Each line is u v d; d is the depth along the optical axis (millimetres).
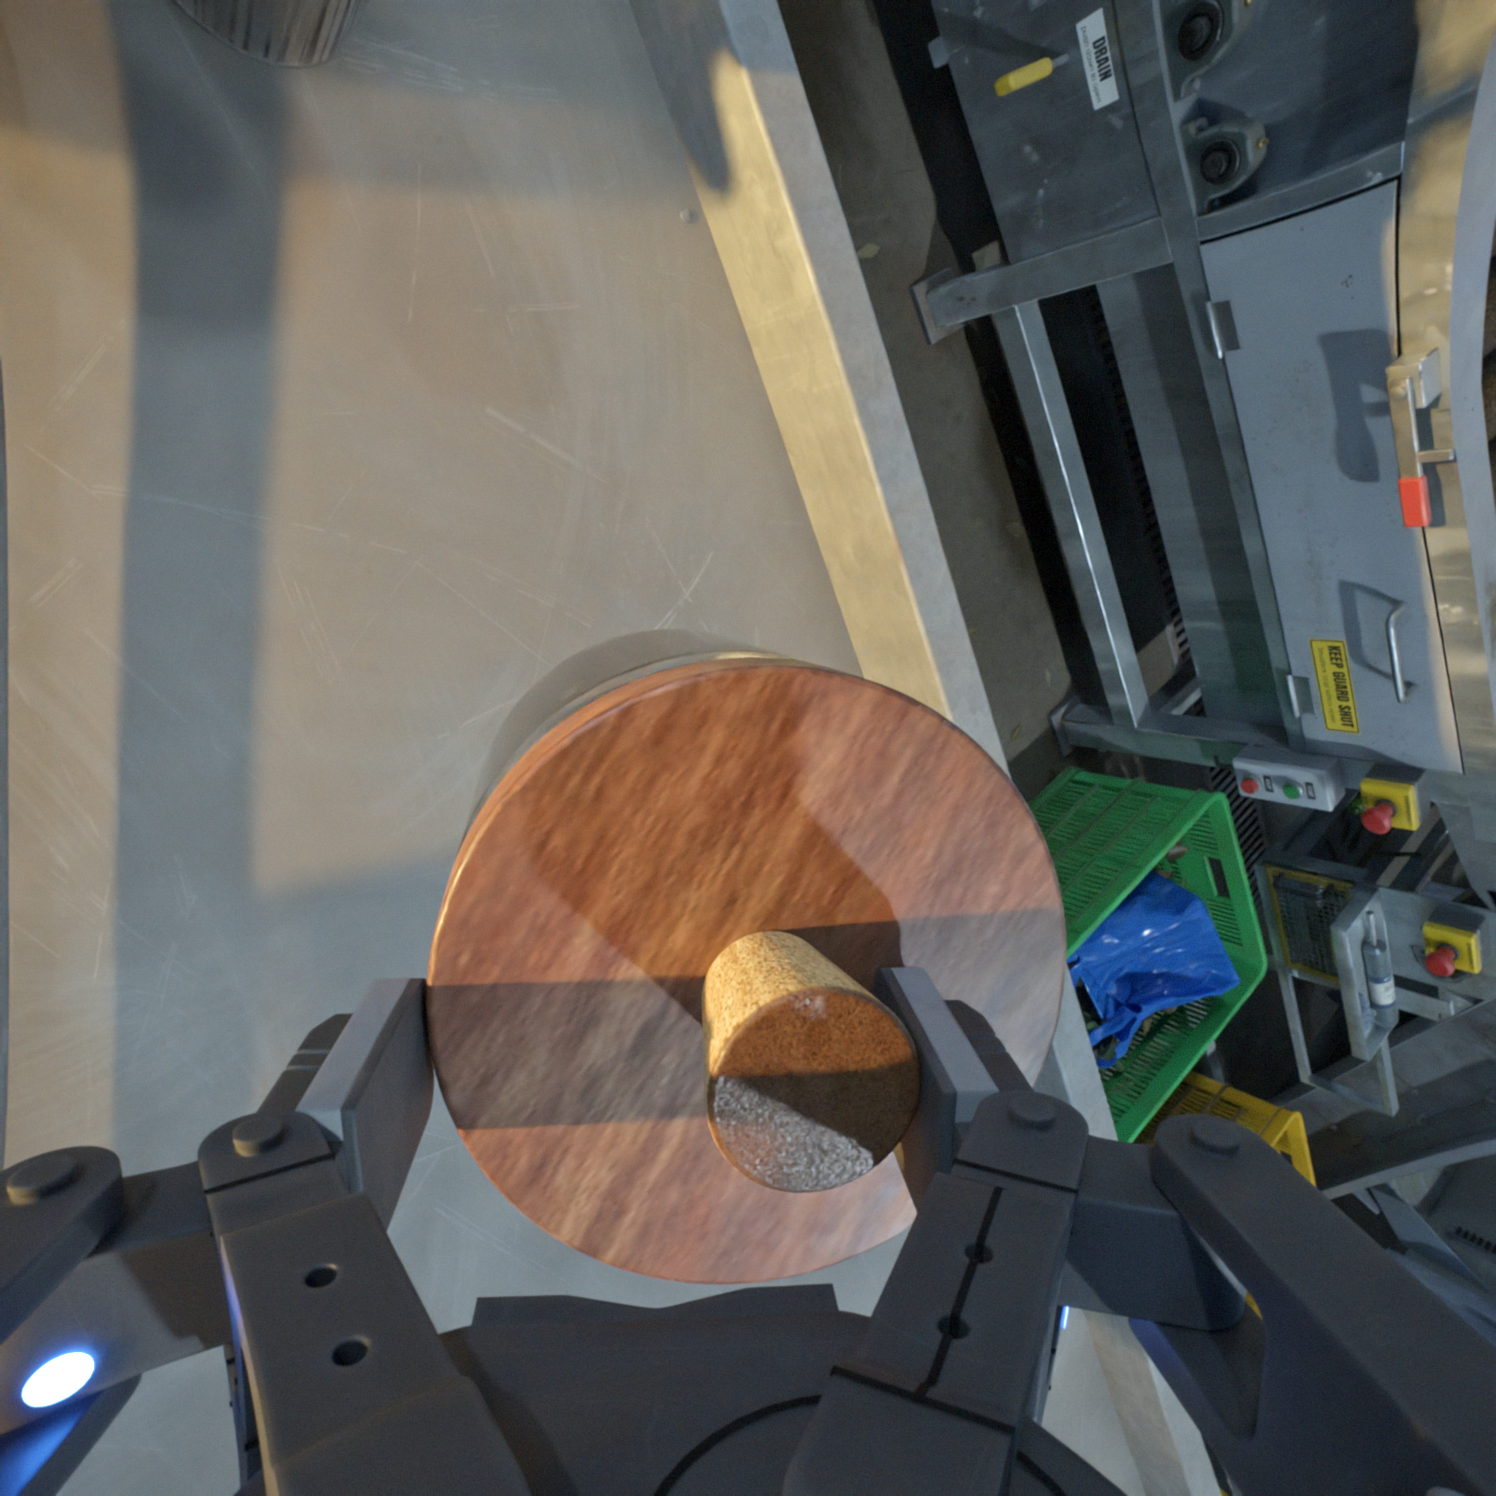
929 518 579
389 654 490
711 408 569
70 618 413
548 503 523
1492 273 1426
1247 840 2293
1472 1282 2028
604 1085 149
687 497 568
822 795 148
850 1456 60
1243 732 1577
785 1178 124
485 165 481
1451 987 1536
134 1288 95
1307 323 1126
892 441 556
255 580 452
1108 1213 104
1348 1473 80
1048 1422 910
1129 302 1343
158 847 445
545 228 502
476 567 507
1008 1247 83
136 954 445
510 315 499
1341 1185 2028
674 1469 68
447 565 499
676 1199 155
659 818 143
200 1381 486
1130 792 1741
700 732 142
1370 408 1126
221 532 441
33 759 413
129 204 405
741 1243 159
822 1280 717
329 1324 72
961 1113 118
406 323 472
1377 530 1200
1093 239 1270
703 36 481
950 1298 77
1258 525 1325
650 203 531
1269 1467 89
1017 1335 73
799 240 506
